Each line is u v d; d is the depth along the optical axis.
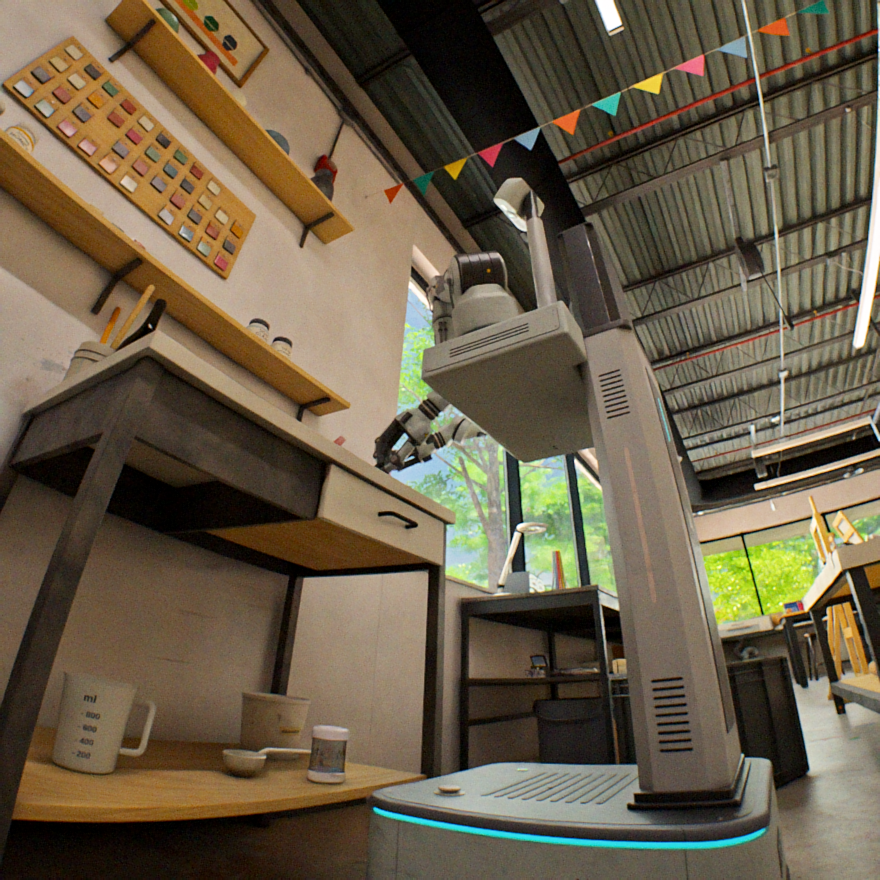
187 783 0.580
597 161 4.000
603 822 0.407
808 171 3.879
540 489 27.354
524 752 2.148
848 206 4.101
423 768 0.876
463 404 1.040
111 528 1.032
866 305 3.720
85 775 0.490
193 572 1.171
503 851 0.418
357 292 2.397
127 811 0.418
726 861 0.319
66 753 0.503
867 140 3.588
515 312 1.030
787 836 0.717
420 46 2.418
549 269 1.308
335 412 1.941
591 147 3.364
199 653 1.082
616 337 0.910
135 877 0.536
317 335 2.013
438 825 0.472
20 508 0.869
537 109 3.678
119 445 0.620
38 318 1.051
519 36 3.263
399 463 1.153
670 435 0.916
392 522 1.075
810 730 1.887
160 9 1.579
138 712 0.885
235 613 1.224
